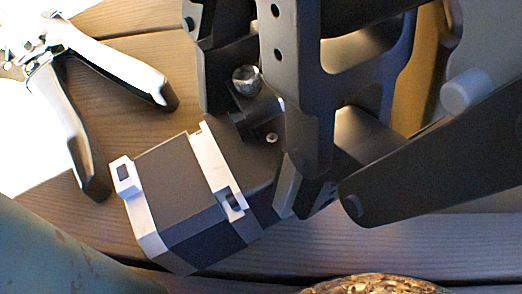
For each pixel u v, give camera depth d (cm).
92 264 8.8
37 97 21.9
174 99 20.4
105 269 9.4
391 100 8.9
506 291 12.9
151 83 19.4
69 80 24.8
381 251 15.1
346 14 5.8
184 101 21.3
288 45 6.4
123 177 13.1
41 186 20.4
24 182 20.9
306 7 5.8
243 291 15.4
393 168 6.3
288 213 12.9
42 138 22.4
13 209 6.6
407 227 15.3
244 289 15.4
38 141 22.4
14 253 6.1
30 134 22.9
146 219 12.8
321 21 6.4
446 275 13.9
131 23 26.5
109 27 27.0
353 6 5.6
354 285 9.8
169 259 13.4
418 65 10.1
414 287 9.4
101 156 19.6
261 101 12.8
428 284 9.7
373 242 15.3
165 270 18.1
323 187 10.2
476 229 14.5
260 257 16.0
